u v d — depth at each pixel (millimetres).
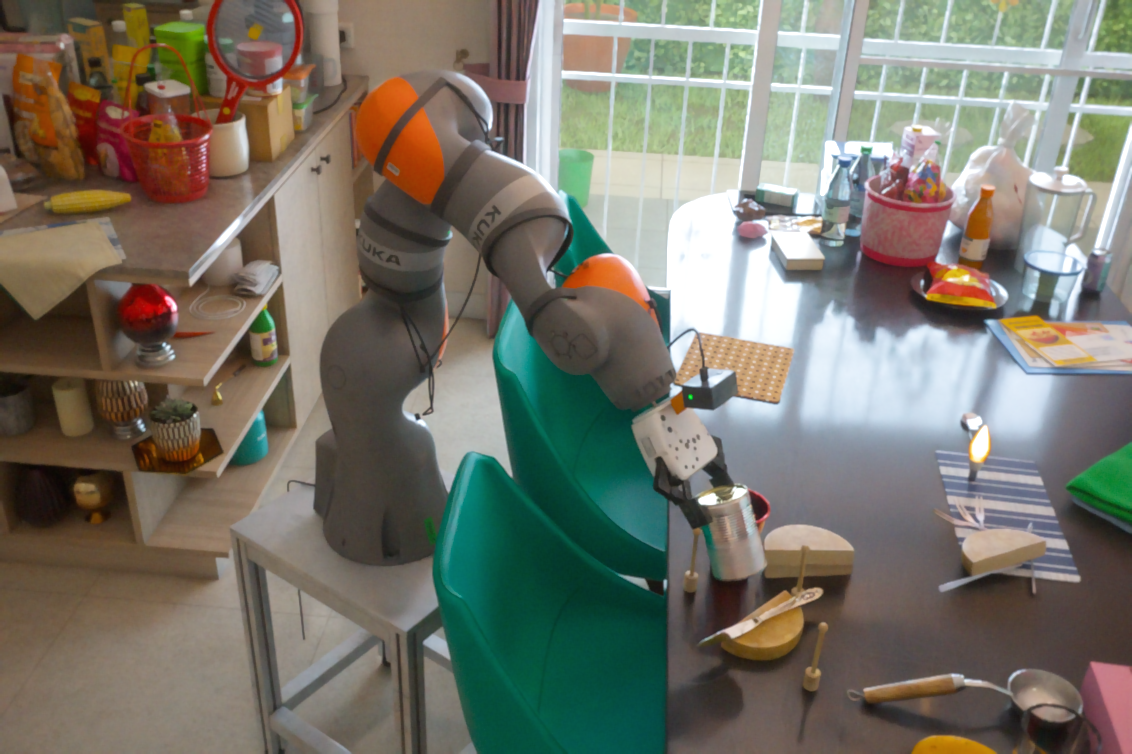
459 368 3732
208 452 2613
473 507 1707
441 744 2343
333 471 1983
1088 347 2373
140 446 2624
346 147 3453
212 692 2444
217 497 2860
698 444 1508
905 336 2411
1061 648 1583
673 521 1806
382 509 1901
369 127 1516
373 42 3595
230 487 2899
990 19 3421
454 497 1654
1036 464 1994
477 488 1744
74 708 2389
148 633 2594
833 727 1439
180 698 2425
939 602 1659
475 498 1726
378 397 1777
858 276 2677
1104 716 1410
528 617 1943
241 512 2809
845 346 2360
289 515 2040
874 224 2723
